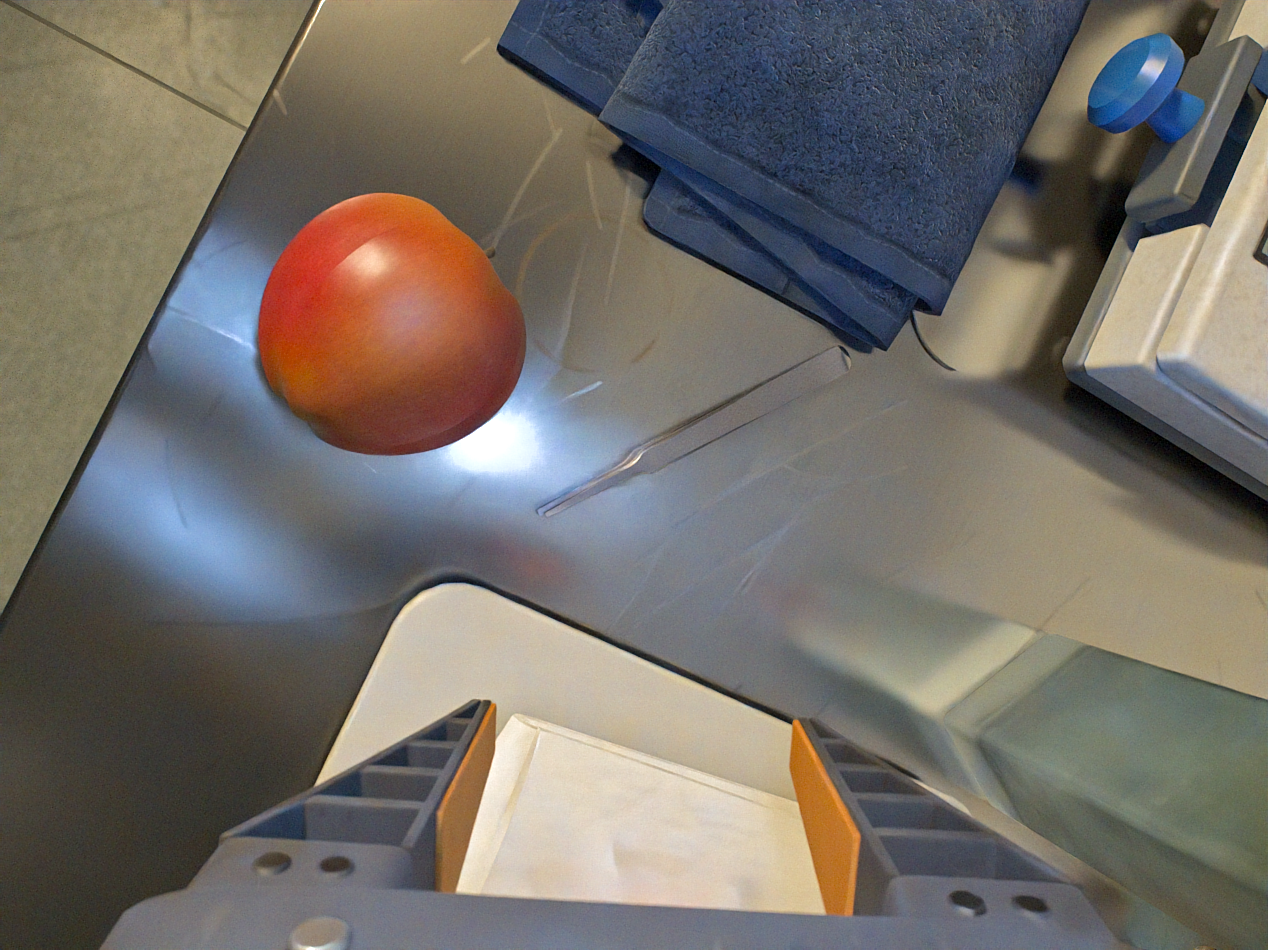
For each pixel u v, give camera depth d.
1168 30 0.349
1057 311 0.345
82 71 1.055
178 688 0.279
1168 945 0.376
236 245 0.275
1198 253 0.298
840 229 0.302
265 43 1.099
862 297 0.312
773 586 0.324
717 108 0.287
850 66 0.288
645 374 0.308
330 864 0.119
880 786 0.165
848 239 0.303
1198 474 0.365
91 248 1.068
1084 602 0.356
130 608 0.275
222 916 0.098
